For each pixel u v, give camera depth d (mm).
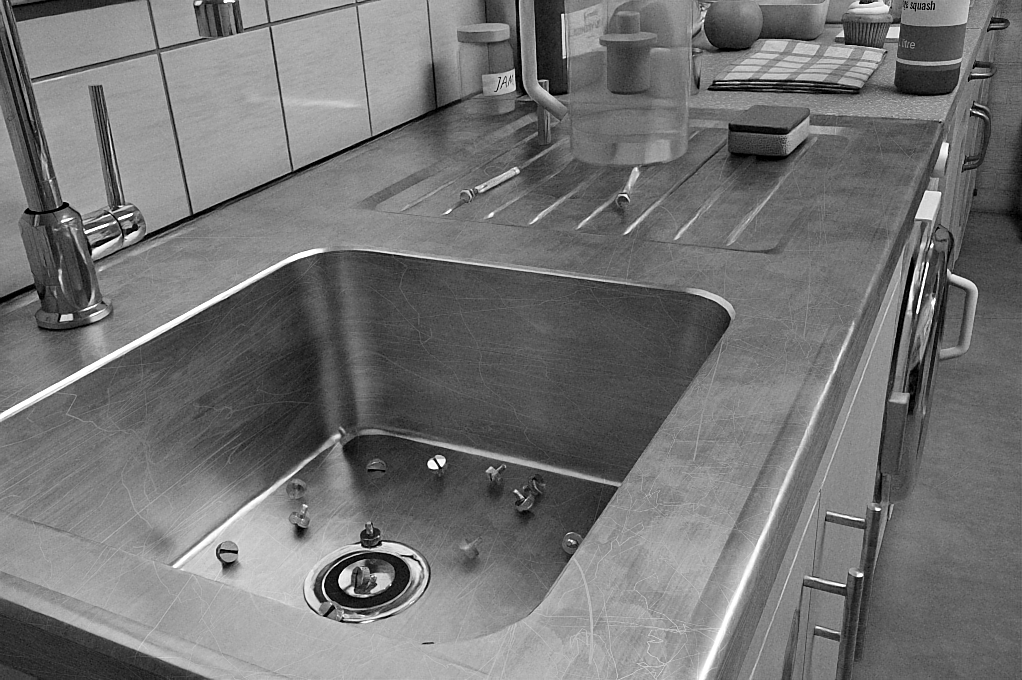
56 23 765
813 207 858
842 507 973
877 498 1610
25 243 690
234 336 767
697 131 1143
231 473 777
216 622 416
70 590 440
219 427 761
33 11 746
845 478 957
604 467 800
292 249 836
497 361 811
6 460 600
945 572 1780
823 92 1253
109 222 730
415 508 781
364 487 812
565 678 376
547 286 765
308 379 852
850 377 637
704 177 980
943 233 1477
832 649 1114
